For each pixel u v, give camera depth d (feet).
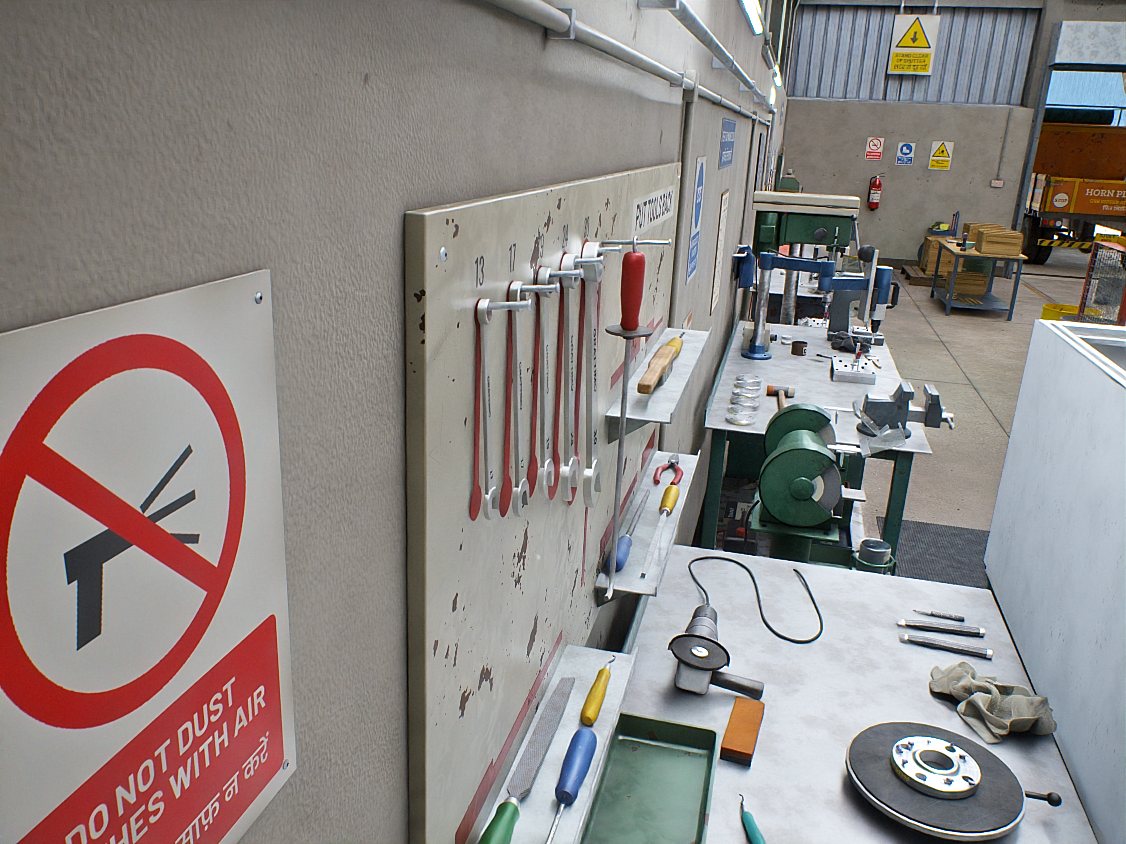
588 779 3.305
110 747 1.219
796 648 5.966
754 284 19.852
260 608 1.556
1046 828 4.487
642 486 6.057
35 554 1.051
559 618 3.913
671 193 5.853
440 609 2.355
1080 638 5.477
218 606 1.431
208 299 1.312
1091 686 5.253
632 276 3.819
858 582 6.900
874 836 4.382
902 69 44.452
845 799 4.619
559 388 3.386
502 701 3.109
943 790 4.427
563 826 3.077
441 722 2.476
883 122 44.606
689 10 4.745
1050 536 6.299
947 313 34.387
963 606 6.616
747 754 4.805
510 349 2.695
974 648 5.967
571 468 3.421
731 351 14.095
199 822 1.450
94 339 1.102
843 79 45.917
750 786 4.679
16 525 1.019
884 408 10.310
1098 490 5.489
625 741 4.957
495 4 2.233
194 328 1.289
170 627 1.316
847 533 13.275
